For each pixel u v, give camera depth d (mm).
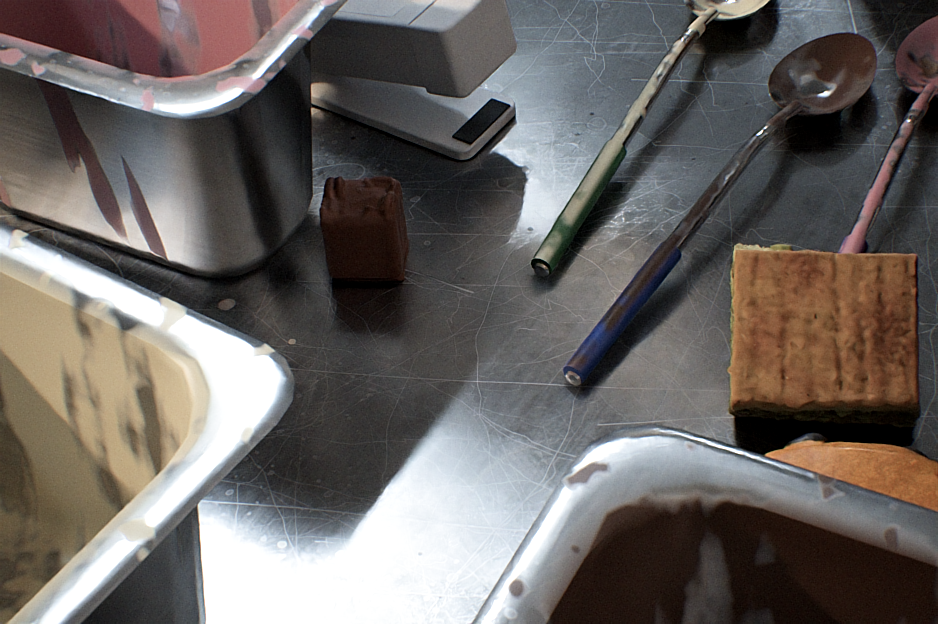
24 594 558
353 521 571
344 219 629
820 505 434
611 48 733
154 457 517
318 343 627
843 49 712
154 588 481
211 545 568
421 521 569
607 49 733
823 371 560
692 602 456
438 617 543
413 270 650
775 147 684
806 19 738
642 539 441
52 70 577
